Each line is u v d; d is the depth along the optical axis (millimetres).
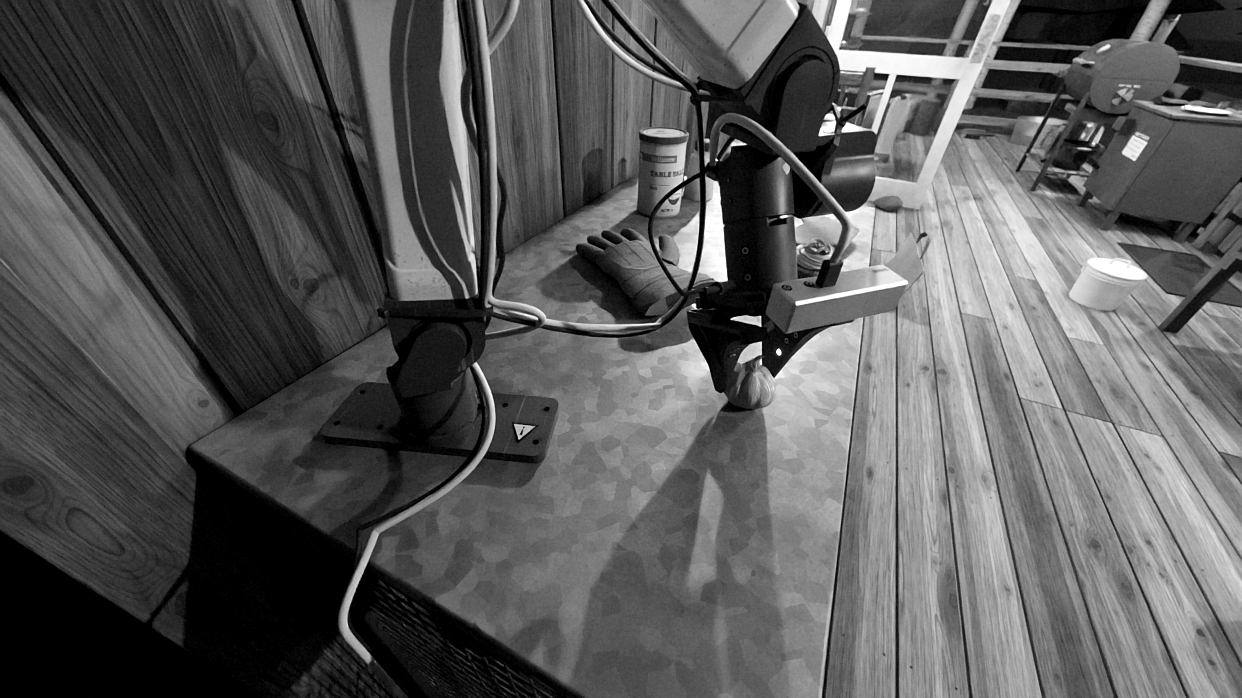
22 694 931
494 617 281
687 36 269
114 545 343
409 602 452
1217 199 2820
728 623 282
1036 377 1829
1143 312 2266
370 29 216
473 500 347
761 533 331
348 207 453
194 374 375
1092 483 1415
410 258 284
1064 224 3223
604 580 301
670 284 554
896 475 1435
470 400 382
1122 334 2100
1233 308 2324
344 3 208
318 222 431
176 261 344
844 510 1317
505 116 613
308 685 562
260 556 454
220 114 342
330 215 439
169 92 314
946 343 2004
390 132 244
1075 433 1588
